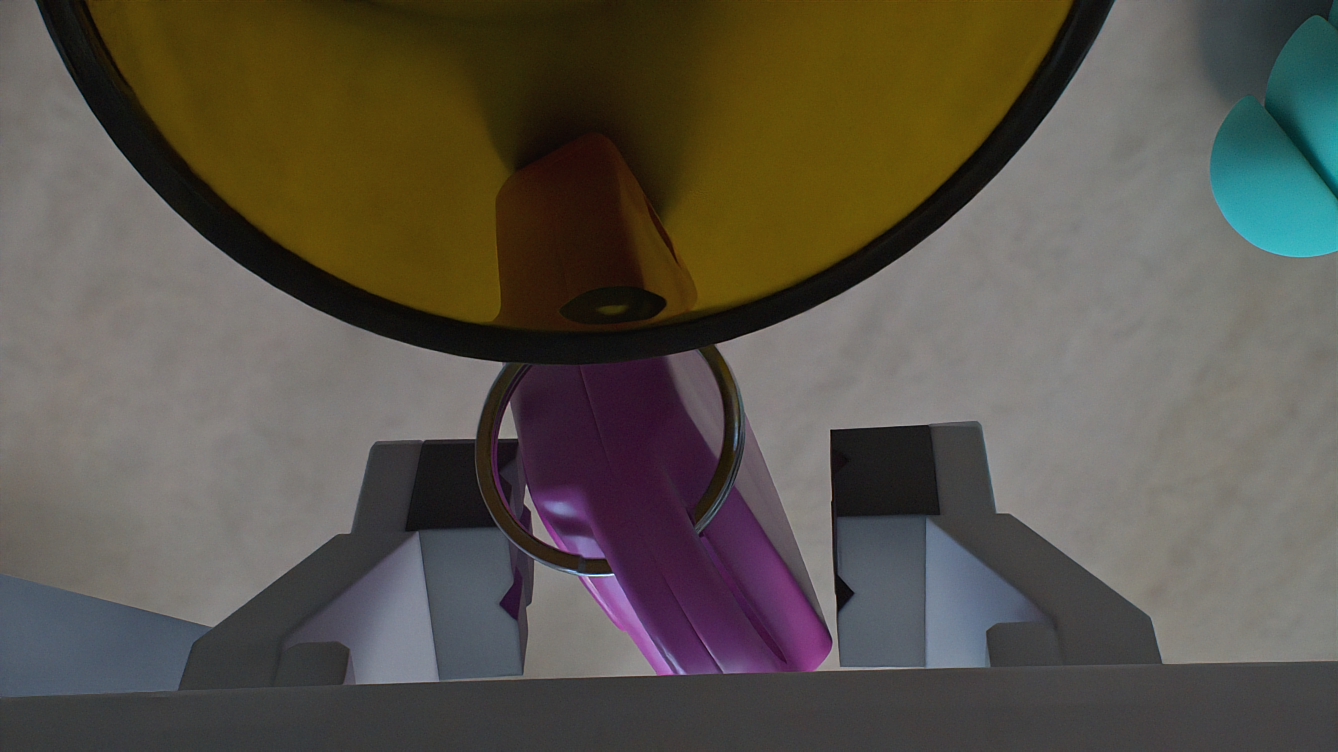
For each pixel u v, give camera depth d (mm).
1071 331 282
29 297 254
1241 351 288
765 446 283
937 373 282
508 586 210
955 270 274
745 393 278
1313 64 246
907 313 276
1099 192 271
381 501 211
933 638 210
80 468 267
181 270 255
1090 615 189
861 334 277
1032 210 271
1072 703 169
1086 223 274
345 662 190
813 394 280
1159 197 273
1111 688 170
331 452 272
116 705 176
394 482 213
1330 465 301
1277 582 311
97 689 301
